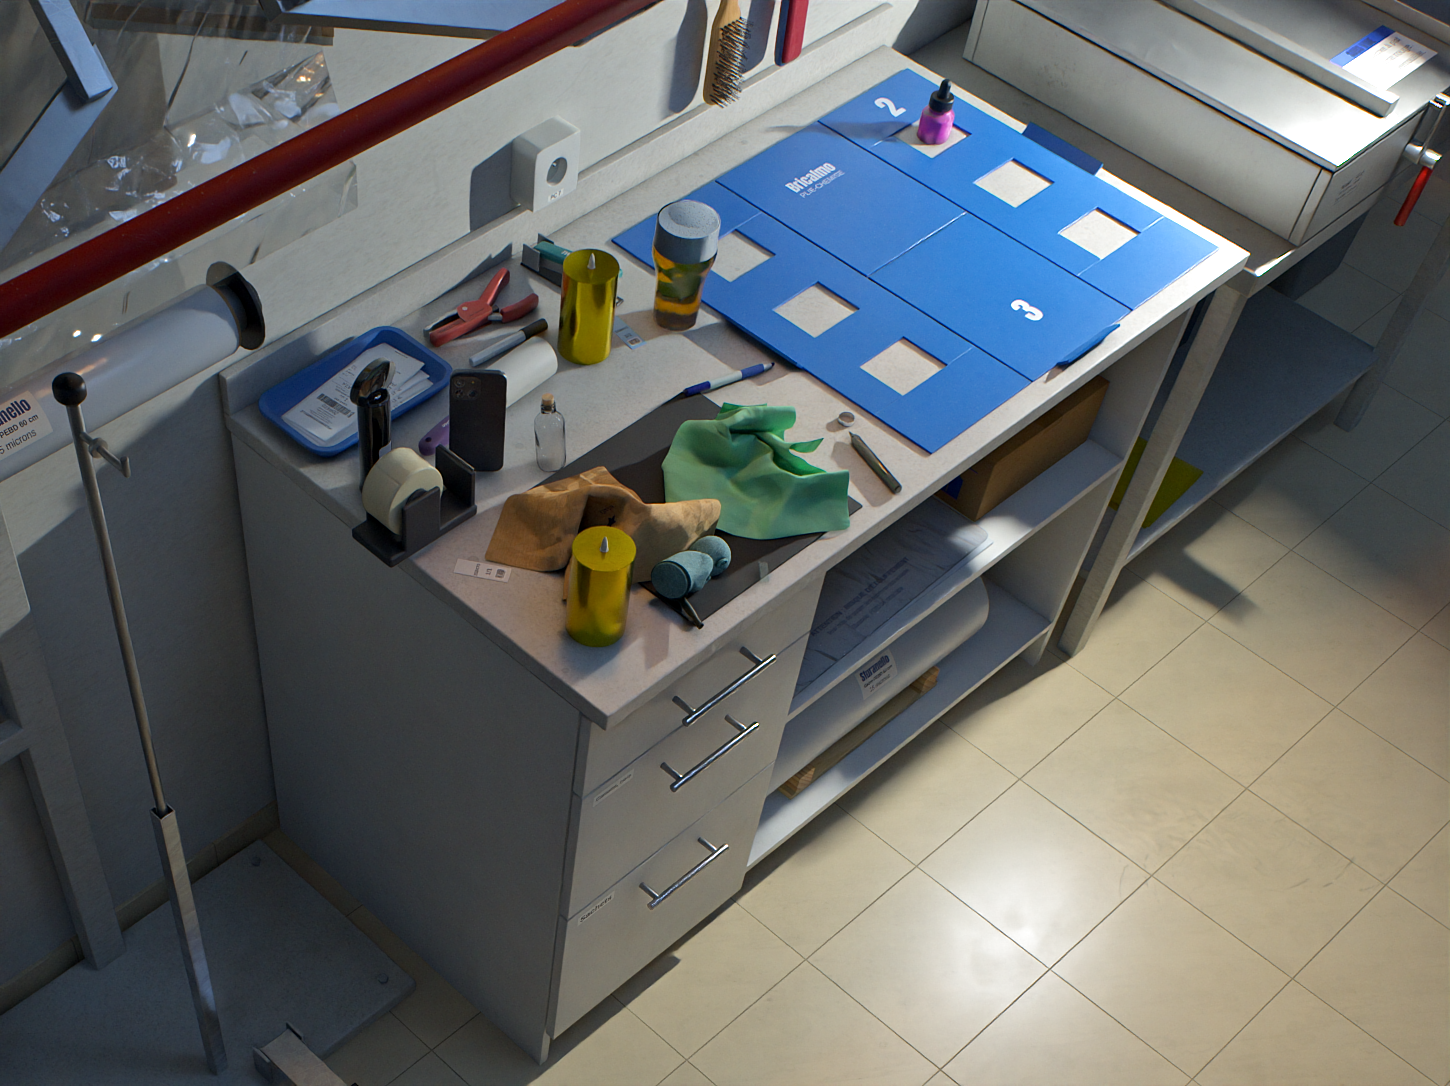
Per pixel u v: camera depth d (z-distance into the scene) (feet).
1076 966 9.804
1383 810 10.452
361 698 8.229
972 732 10.639
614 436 7.502
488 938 8.835
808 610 7.636
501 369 7.440
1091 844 10.241
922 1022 9.581
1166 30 8.768
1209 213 8.738
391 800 8.683
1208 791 10.475
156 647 8.266
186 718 8.803
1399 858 10.274
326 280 7.441
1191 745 10.652
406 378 7.622
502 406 7.086
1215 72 8.598
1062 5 8.847
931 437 7.574
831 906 9.949
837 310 7.999
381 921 9.777
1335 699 10.884
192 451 7.558
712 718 7.683
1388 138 8.494
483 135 7.527
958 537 9.115
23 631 7.278
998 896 10.028
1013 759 10.544
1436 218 13.403
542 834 7.716
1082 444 9.547
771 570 7.138
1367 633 11.178
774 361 7.805
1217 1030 9.626
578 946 8.386
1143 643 11.062
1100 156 8.944
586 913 8.167
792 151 8.572
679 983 9.649
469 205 7.759
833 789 9.880
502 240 7.983
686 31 8.009
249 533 8.041
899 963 9.770
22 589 7.112
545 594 7.041
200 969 8.270
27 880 8.767
